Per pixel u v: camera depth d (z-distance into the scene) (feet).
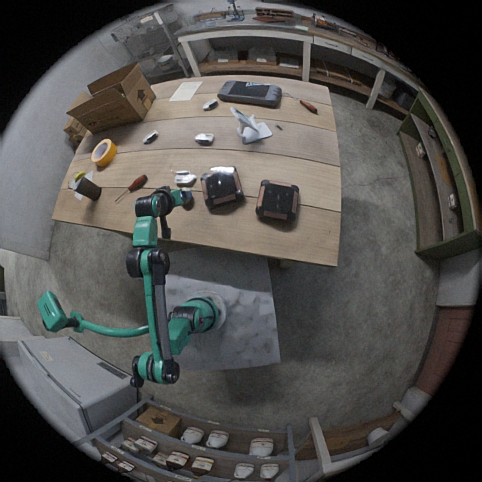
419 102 2.475
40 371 2.296
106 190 2.341
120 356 4.890
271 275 4.690
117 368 4.649
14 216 3.870
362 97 5.121
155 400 4.518
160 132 2.361
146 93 2.289
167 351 0.980
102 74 5.460
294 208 1.844
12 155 2.911
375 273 4.271
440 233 3.643
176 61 6.023
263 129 2.115
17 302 6.304
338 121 5.075
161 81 6.629
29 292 6.069
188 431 3.547
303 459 2.831
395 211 4.391
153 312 1.104
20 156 3.377
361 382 3.771
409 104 3.566
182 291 2.499
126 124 2.532
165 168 2.234
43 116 3.653
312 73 4.762
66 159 5.961
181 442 2.734
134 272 1.103
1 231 3.239
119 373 4.402
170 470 1.780
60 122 4.755
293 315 4.461
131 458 1.592
